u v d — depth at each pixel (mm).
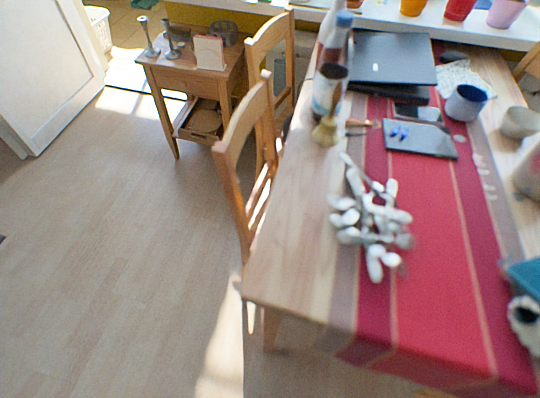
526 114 792
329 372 1082
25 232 1404
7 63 1460
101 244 1376
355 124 797
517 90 927
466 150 748
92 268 1303
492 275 542
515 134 763
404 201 642
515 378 440
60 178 1614
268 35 966
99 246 1369
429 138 756
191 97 1735
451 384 518
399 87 870
